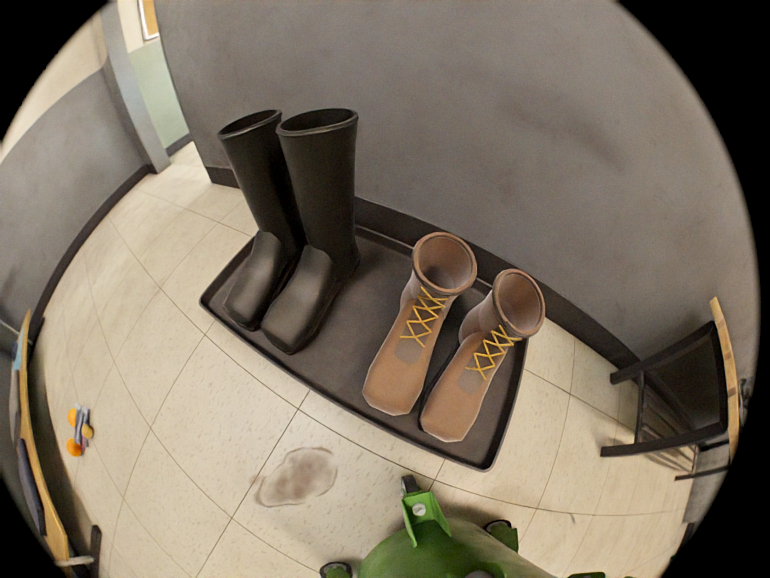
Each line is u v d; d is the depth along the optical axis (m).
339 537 0.286
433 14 0.122
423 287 0.319
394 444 0.378
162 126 0.899
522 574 0.071
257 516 0.294
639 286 0.240
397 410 0.348
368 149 0.413
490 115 0.238
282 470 0.347
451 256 0.384
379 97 0.299
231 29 0.179
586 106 0.121
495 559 0.111
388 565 0.161
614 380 0.383
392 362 0.370
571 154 0.201
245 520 0.285
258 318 0.458
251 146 0.259
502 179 0.321
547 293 0.445
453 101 0.250
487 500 0.311
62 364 0.355
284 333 0.395
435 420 0.330
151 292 0.525
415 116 0.306
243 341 0.430
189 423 0.370
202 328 0.476
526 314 0.338
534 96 0.167
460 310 0.505
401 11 0.132
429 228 0.512
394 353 0.375
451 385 0.353
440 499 0.322
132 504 0.225
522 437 0.368
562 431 0.361
